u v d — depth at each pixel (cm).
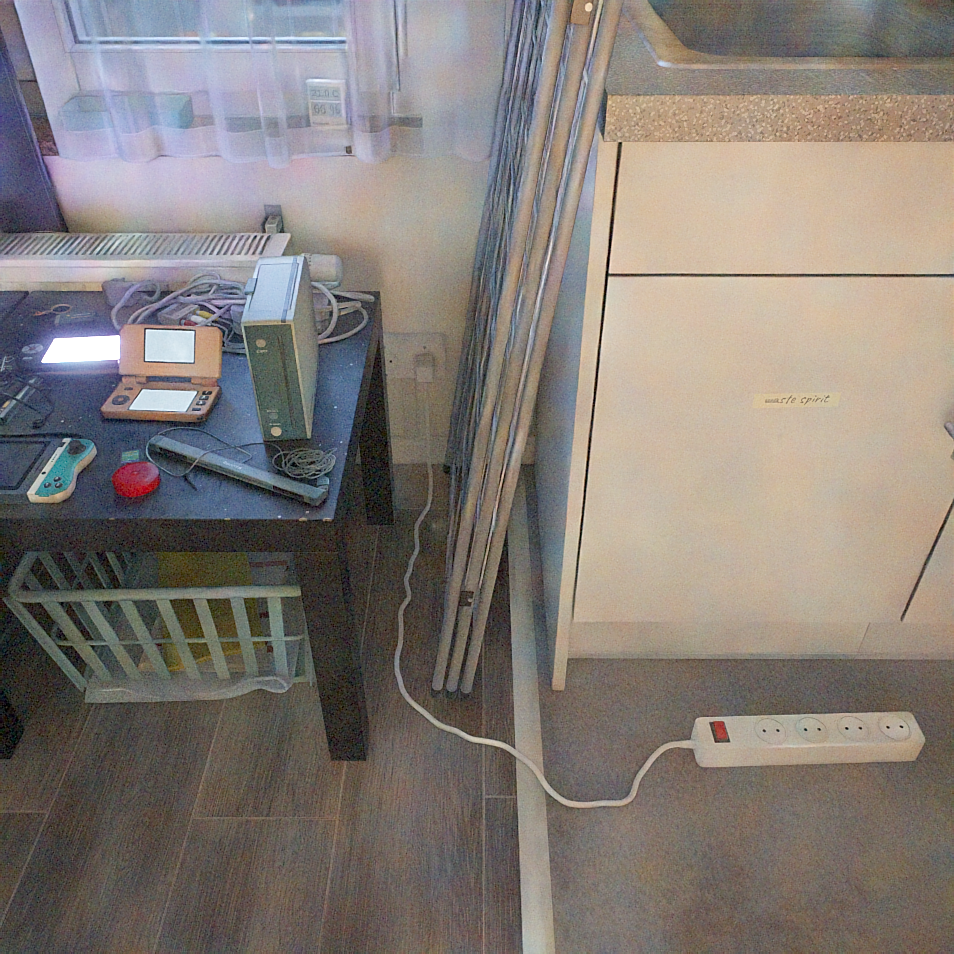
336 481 98.6
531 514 163.1
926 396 98.1
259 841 112.2
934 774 119.7
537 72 125.8
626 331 93.2
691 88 76.1
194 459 100.1
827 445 102.4
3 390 109.5
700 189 83.6
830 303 91.0
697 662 135.2
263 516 93.8
